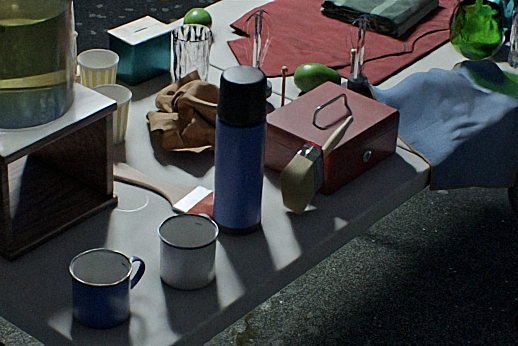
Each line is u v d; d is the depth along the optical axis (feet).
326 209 6.958
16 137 6.255
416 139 7.610
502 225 11.266
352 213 6.937
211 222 6.349
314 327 9.959
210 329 6.155
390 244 10.946
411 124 7.694
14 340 9.648
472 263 10.766
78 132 6.827
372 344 9.816
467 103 7.866
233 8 9.038
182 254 6.181
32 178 6.992
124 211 6.850
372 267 10.656
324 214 6.916
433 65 8.450
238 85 6.268
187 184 7.101
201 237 6.430
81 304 5.963
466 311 10.211
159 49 8.039
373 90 7.811
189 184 7.102
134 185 7.067
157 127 7.312
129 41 7.874
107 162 6.773
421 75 7.817
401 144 7.574
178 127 7.408
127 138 7.483
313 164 6.685
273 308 10.136
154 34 7.970
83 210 6.757
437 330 9.993
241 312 6.322
